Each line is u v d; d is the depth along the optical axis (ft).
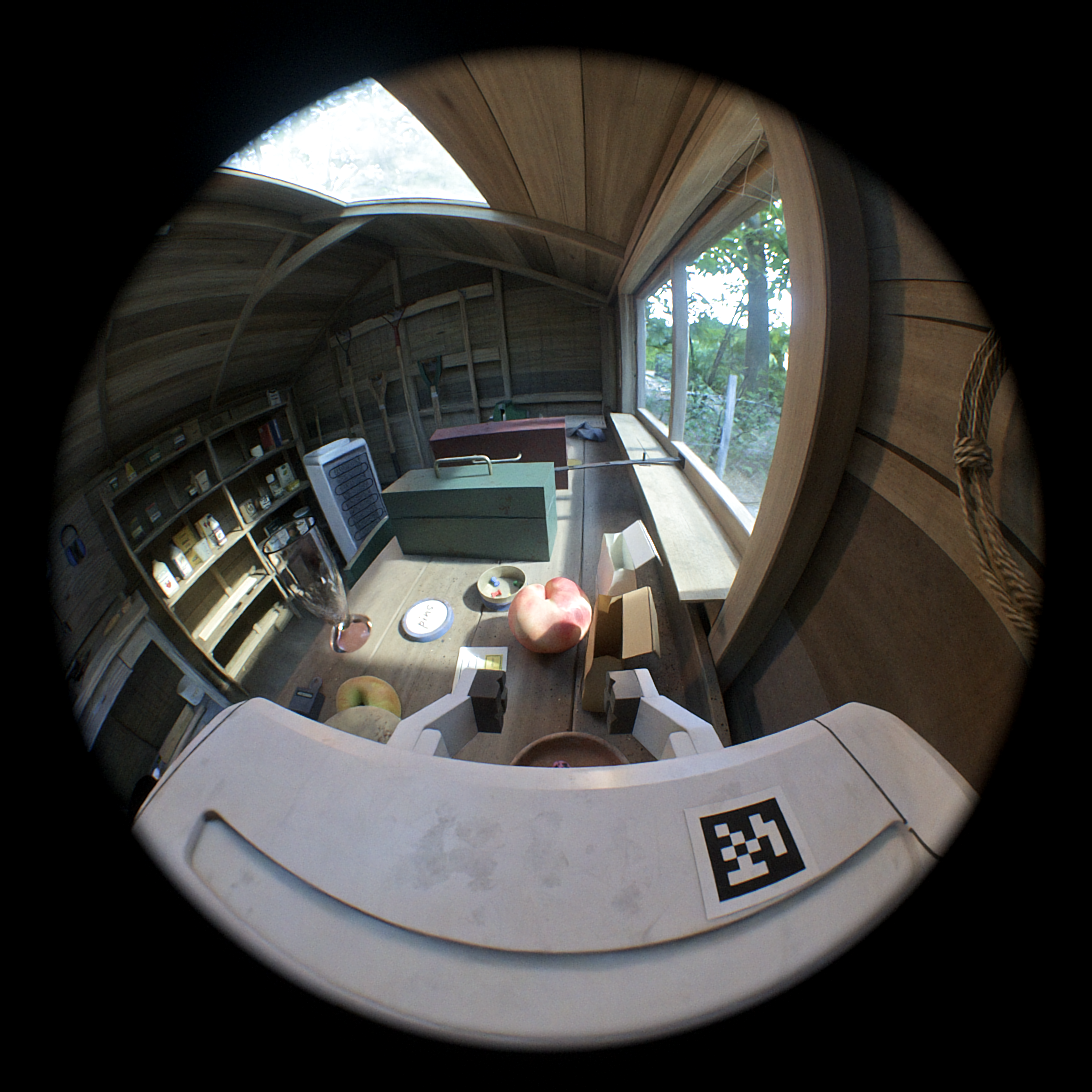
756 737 0.605
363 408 5.159
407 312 3.790
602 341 4.003
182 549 2.431
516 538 1.517
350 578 1.700
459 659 1.092
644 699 0.257
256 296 1.709
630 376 2.846
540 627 0.961
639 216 0.978
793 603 0.564
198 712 1.962
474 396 4.624
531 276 3.422
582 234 1.595
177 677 2.075
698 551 0.956
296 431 4.576
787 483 0.455
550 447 1.896
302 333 3.537
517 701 0.942
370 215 1.371
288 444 4.391
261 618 4.526
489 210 1.463
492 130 0.409
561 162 0.668
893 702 0.201
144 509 1.661
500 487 1.354
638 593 0.820
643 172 0.588
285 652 4.154
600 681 0.776
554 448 1.901
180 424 2.149
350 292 3.469
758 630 0.656
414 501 1.476
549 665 1.060
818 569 0.474
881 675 0.247
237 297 1.463
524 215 1.507
